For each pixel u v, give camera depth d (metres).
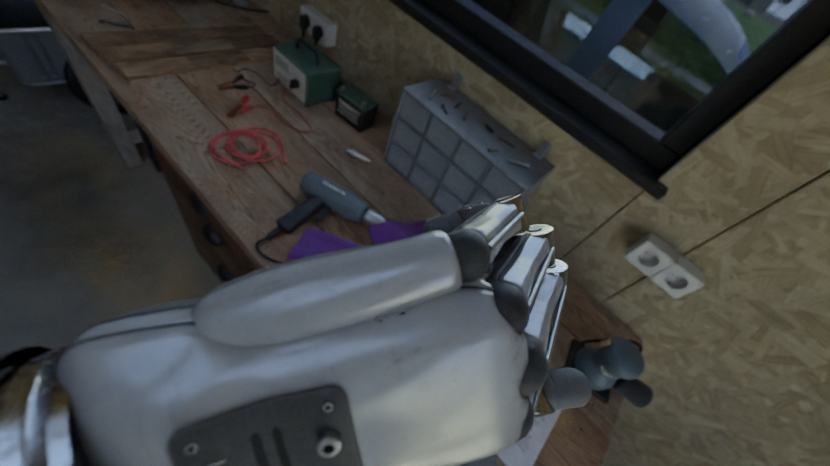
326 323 0.084
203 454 0.074
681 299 0.753
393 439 0.089
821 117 0.494
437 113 0.763
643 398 0.679
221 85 0.917
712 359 0.771
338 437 0.081
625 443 1.088
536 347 0.104
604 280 0.859
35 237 1.338
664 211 0.692
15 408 0.066
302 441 0.081
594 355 0.699
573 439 0.644
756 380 0.729
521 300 0.096
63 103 1.761
